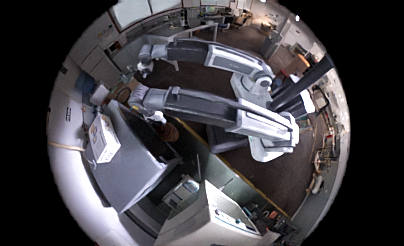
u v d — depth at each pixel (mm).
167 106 232
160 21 1253
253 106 257
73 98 354
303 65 879
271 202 1266
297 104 292
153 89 246
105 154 239
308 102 251
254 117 247
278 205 1224
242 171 1442
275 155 422
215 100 213
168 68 1855
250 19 2188
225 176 712
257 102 480
